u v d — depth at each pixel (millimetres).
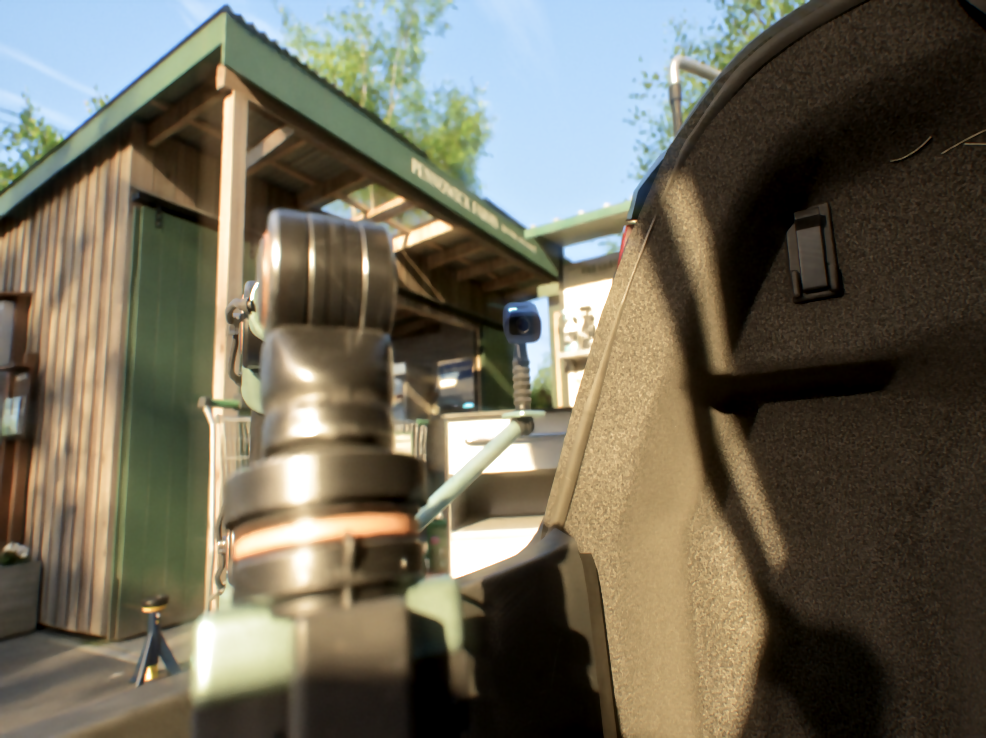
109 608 3188
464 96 15377
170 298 3617
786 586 569
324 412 181
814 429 570
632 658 498
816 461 567
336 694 143
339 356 191
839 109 451
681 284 487
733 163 474
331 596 161
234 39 2996
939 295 468
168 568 3438
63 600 3403
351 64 13006
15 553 3598
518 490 1923
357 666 147
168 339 3579
